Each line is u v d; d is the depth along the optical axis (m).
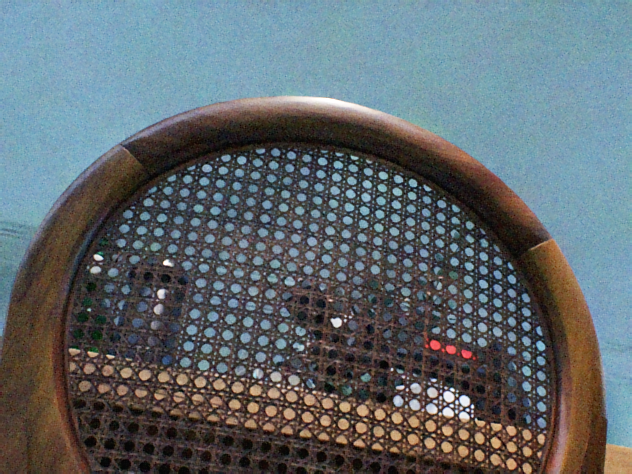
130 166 0.766
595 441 0.742
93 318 0.711
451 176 0.818
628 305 4.500
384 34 3.481
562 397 0.761
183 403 0.684
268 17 3.463
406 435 0.706
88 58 3.659
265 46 3.558
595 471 0.730
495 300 4.543
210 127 0.792
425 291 0.770
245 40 3.545
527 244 0.808
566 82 3.580
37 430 0.652
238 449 0.673
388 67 3.588
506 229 0.813
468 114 3.726
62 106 3.847
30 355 0.680
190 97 3.764
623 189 3.958
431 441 0.830
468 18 3.405
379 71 3.605
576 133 3.757
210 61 3.628
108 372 0.809
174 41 3.572
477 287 0.787
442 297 0.771
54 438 0.650
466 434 0.841
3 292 4.341
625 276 4.352
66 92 3.791
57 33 3.584
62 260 0.720
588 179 3.931
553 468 0.725
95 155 4.034
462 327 0.763
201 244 0.751
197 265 0.742
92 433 0.667
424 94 3.670
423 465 0.698
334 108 0.820
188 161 0.788
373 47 3.527
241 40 3.546
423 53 3.530
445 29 3.446
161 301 0.722
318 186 4.073
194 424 0.678
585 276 4.371
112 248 0.743
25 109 3.873
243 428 0.681
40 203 4.276
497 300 4.542
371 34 3.485
